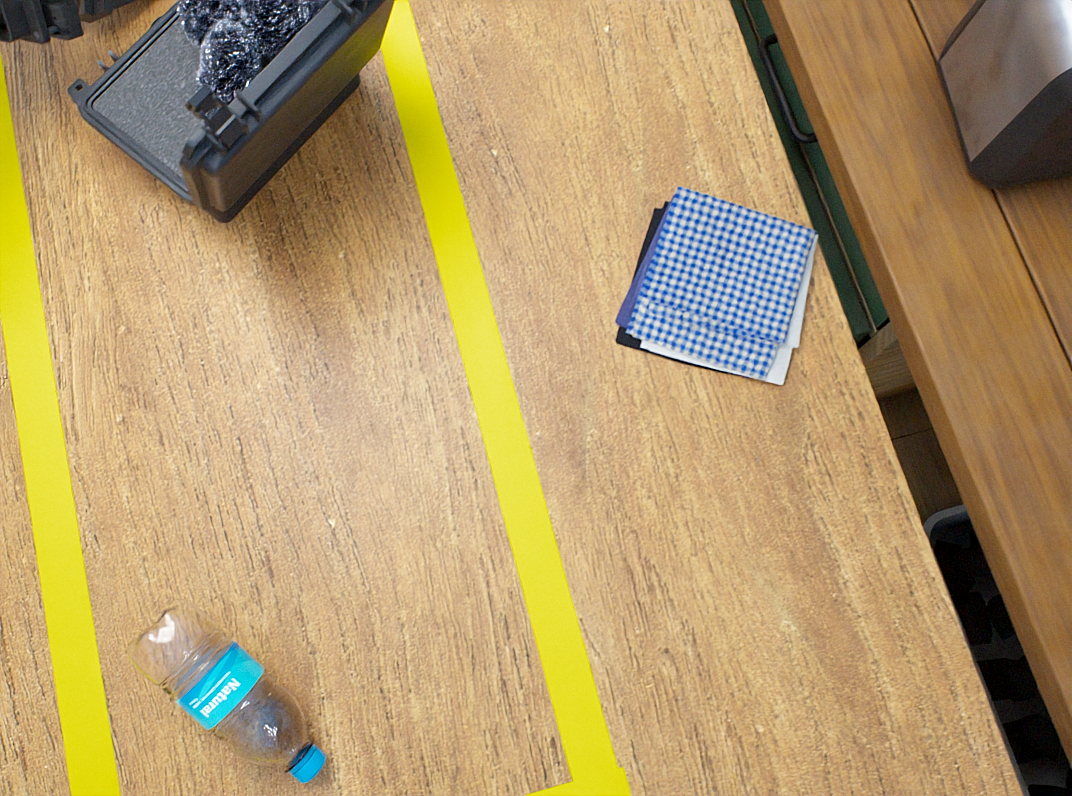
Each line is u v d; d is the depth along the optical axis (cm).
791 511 73.4
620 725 69.8
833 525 73.1
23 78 83.1
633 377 76.1
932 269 82.2
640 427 75.1
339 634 71.6
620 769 69.1
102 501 74.3
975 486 78.0
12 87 82.9
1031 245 82.6
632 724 69.9
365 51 69.6
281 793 69.0
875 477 73.9
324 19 60.2
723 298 75.7
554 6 84.1
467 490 74.1
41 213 80.1
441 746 69.7
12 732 70.3
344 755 69.6
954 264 82.3
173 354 77.0
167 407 76.0
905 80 86.5
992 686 123.1
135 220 79.8
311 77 61.2
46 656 71.5
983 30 77.0
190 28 72.8
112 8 80.6
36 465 75.0
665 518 73.4
